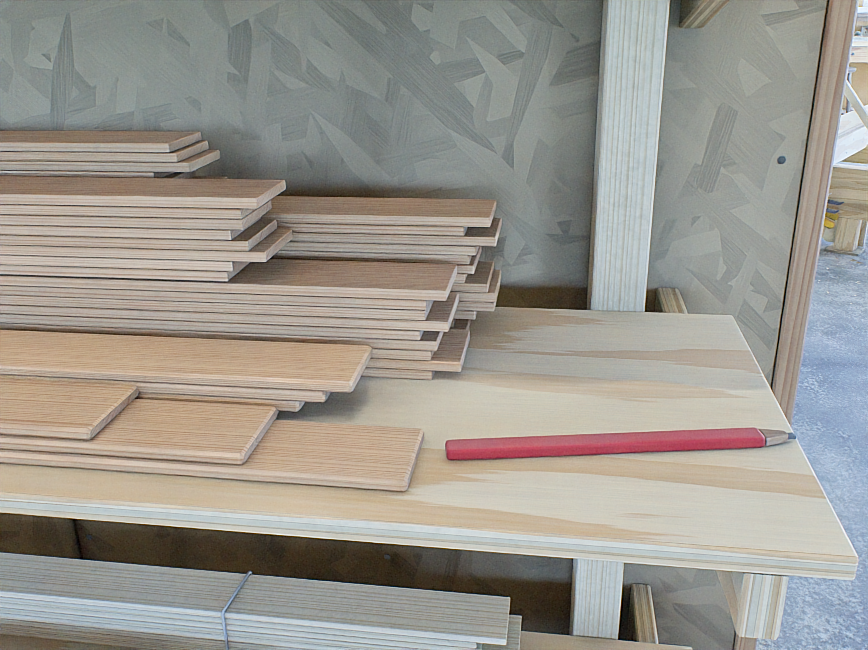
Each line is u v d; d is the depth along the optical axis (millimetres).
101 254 497
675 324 570
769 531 349
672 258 670
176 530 852
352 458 399
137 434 412
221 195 478
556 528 354
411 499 376
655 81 537
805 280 656
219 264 487
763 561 339
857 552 1843
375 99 660
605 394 472
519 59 632
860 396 2551
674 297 656
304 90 666
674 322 574
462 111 653
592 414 450
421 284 483
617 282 590
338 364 456
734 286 670
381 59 648
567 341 546
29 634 718
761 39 601
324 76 659
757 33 600
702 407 455
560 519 360
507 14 621
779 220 646
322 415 454
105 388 448
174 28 664
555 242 680
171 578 716
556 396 471
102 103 696
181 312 503
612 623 700
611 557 349
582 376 495
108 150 547
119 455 403
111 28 672
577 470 397
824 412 2459
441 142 664
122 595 697
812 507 365
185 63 673
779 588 342
